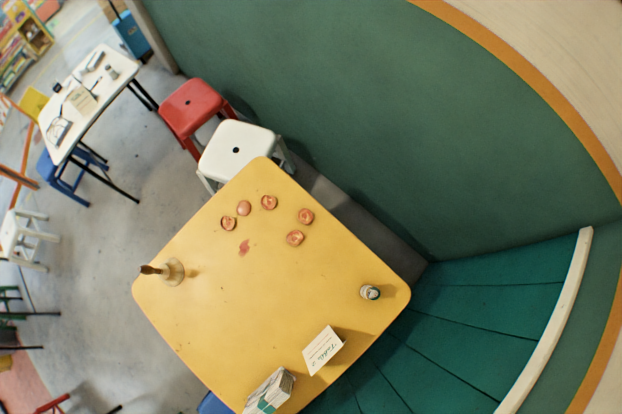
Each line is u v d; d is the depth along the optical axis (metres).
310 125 1.097
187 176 1.515
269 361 0.599
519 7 0.215
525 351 0.355
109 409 1.090
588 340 0.218
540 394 0.244
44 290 1.307
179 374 1.202
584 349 0.215
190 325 0.623
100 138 1.631
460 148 0.581
